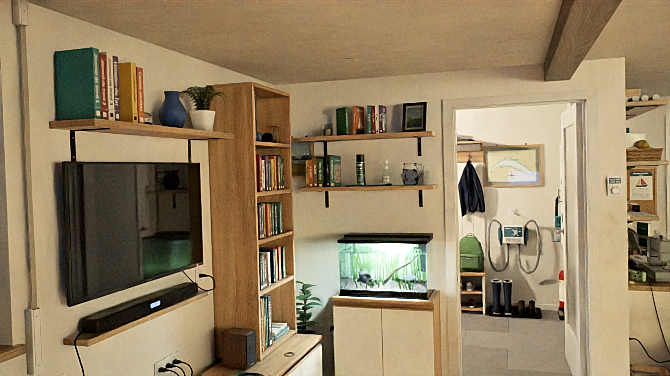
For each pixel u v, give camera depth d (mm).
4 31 1979
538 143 6068
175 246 2813
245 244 3226
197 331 3137
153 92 2795
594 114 3555
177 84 2997
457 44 3003
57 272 2187
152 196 2642
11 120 2000
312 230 4185
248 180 3207
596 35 2360
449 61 3481
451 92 3839
